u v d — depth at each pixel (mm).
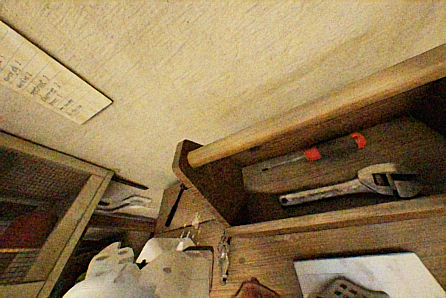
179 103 266
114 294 57
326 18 191
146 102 256
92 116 265
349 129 269
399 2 187
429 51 101
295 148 309
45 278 242
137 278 61
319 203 240
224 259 254
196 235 330
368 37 216
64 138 298
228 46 204
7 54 177
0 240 283
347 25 201
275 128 137
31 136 284
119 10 163
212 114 295
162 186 526
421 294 149
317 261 200
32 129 272
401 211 137
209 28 185
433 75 99
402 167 203
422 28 214
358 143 239
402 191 191
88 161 364
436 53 97
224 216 205
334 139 261
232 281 246
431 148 210
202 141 357
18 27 164
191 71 224
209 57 212
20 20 160
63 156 322
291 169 297
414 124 236
